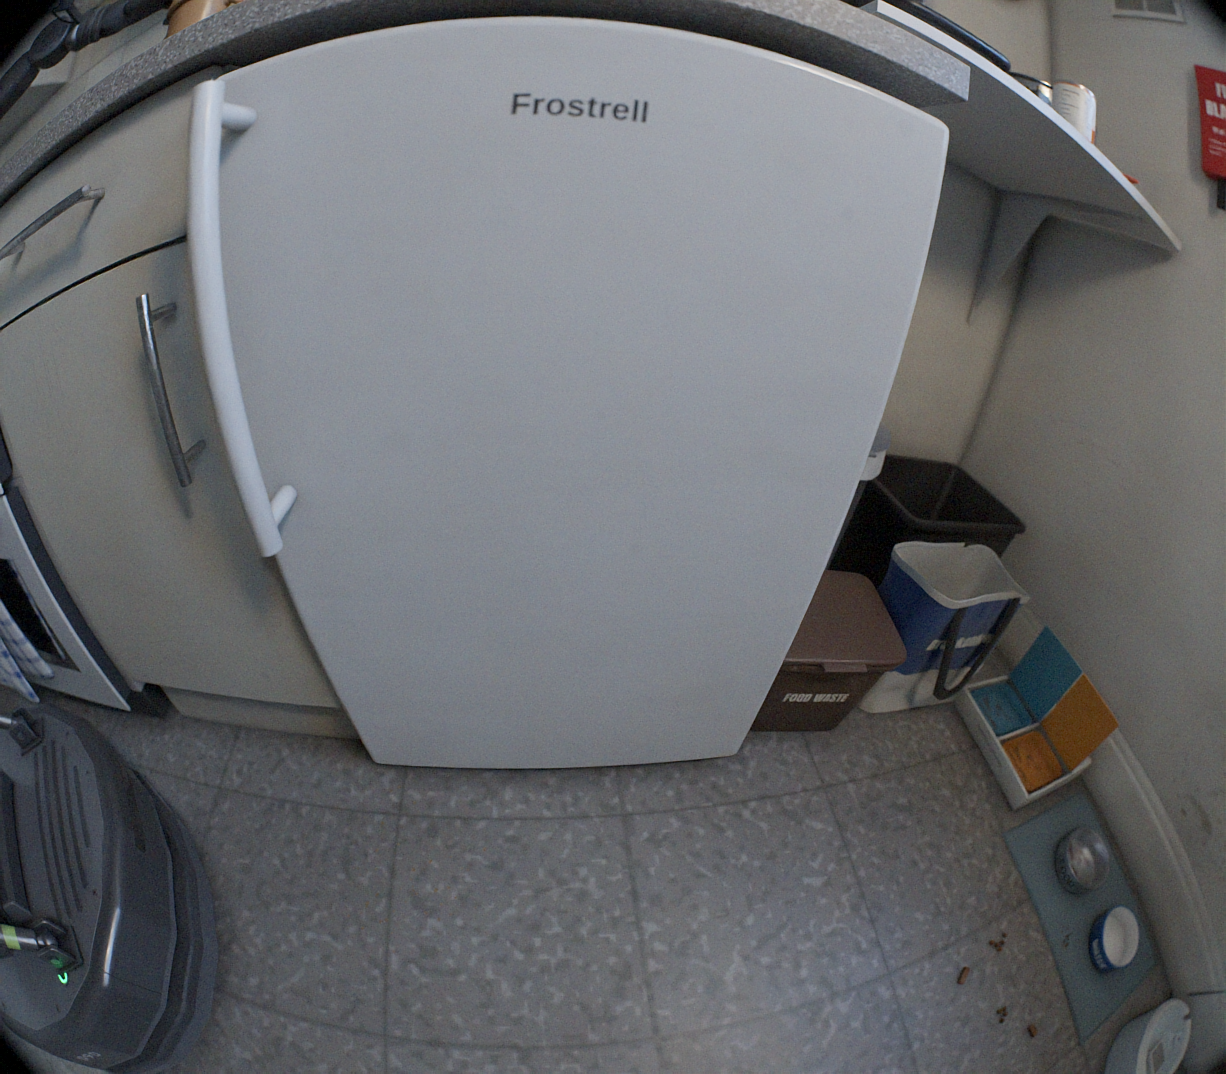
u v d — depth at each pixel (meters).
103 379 0.256
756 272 0.295
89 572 0.368
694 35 0.189
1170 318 0.456
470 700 0.532
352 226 0.238
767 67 0.203
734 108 0.222
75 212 0.149
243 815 0.520
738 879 0.575
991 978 0.399
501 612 0.454
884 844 0.614
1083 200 0.480
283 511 0.324
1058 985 0.346
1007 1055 0.279
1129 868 0.475
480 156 0.227
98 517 0.332
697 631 0.505
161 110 0.137
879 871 0.577
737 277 0.296
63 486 0.297
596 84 0.207
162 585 0.402
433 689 0.513
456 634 0.464
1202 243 0.312
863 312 0.317
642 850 0.604
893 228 0.276
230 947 0.354
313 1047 0.288
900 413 1.044
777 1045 0.376
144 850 0.285
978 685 0.831
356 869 0.511
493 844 0.585
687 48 0.194
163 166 0.172
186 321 0.258
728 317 0.314
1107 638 0.682
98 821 0.249
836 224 0.275
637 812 0.652
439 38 0.169
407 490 0.363
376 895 0.488
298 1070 0.252
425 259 0.262
